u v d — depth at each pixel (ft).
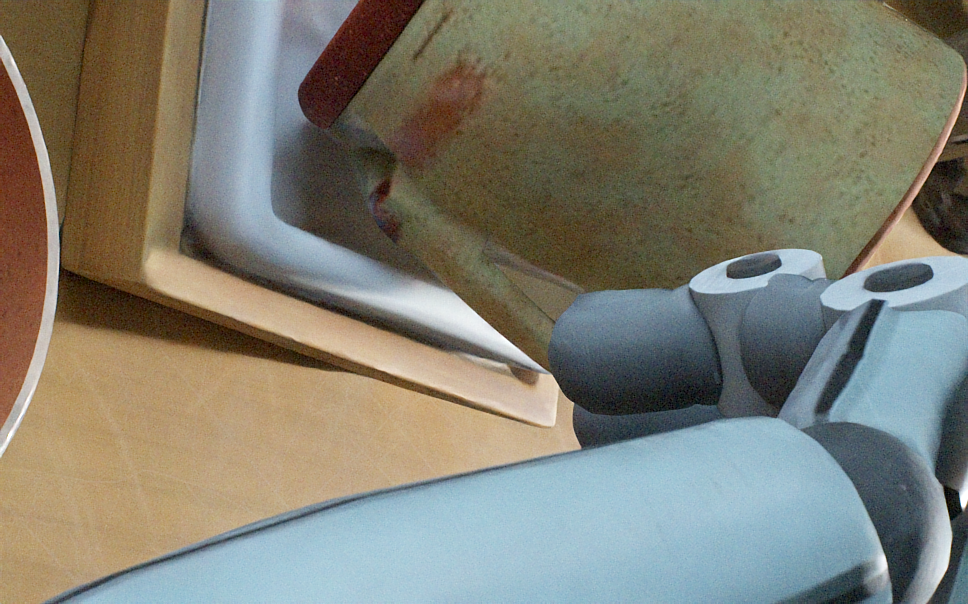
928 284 0.390
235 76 1.070
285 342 1.177
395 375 1.174
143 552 1.172
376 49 1.042
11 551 1.105
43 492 1.126
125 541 1.164
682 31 1.024
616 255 1.080
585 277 1.107
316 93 1.084
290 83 1.210
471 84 1.020
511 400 1.244
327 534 0.288
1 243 0.833
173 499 1.194
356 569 0.283
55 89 1.173
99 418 1.162
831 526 0.303
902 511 0.315
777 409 0.429
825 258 1.056
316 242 1.083
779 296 0.416
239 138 1.055
